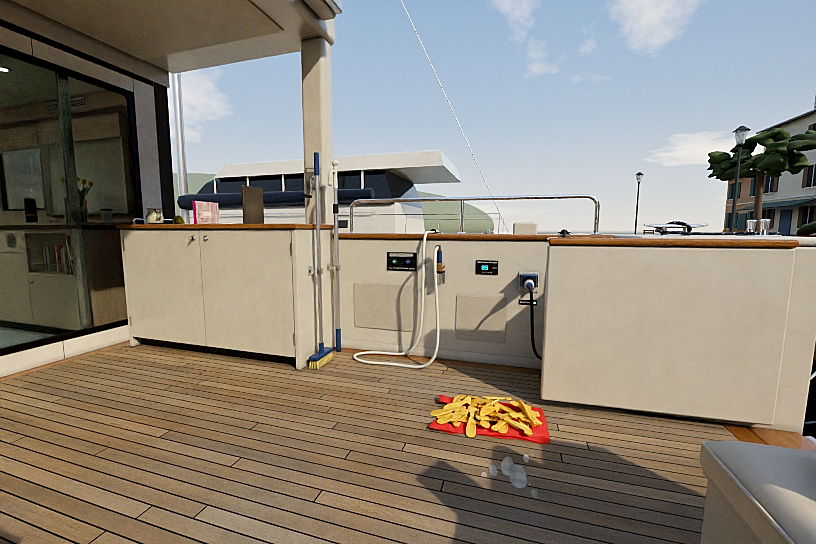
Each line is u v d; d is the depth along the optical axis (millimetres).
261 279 2073
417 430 1443
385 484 1135
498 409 1533
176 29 2194
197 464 1228
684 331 1444
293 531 956
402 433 1422
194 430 1437
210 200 7059
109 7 1967
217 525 973
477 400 1610
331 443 1354
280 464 1231
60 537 927
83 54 2261
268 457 1269
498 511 1025
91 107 2787
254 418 1531
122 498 1068
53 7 1959
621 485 1128
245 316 2138
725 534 579
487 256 2102
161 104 2784
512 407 1611
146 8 1980
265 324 2099
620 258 1477
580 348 1557
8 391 1767
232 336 2184
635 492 1097
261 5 1981
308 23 2161
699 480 1147
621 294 1491
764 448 567
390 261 2284
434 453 1294
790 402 1414
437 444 1349
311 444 1347
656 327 1469
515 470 1202
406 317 2292
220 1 1925
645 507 1037
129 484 1127
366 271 2347
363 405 1649
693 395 1460
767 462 532
